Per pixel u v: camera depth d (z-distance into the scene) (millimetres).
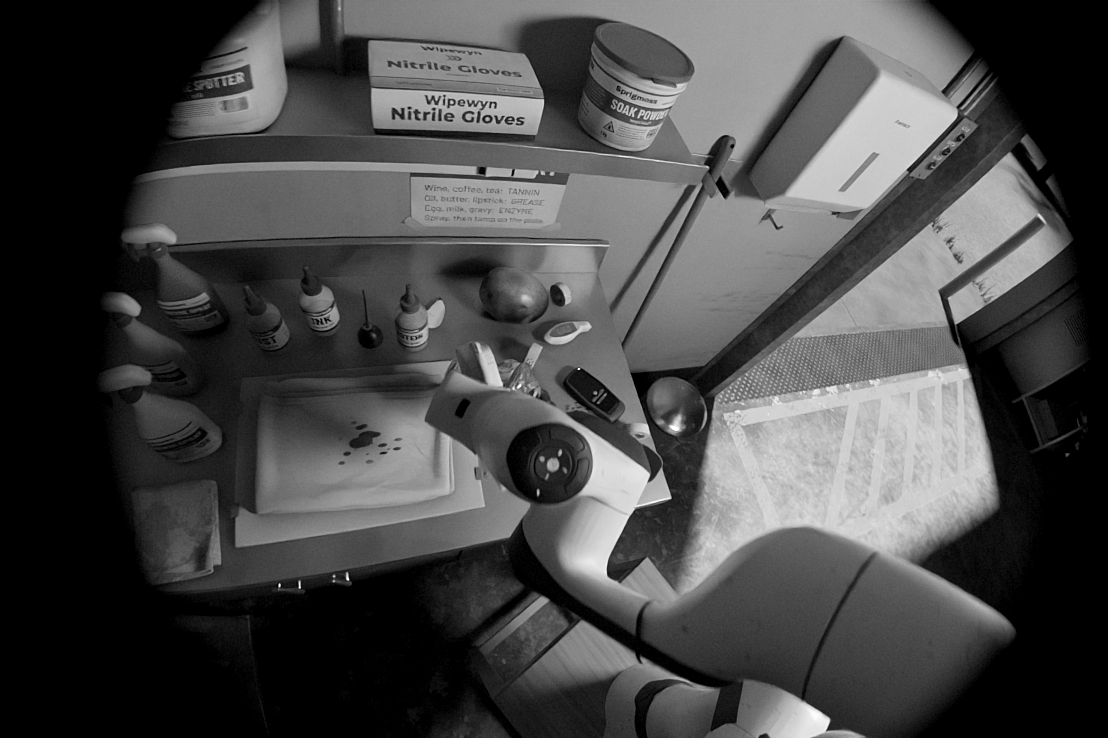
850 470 2217
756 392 2269
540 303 908
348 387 740
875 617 210
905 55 739
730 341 1845
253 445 674
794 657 228
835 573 238
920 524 2195
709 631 272
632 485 417
